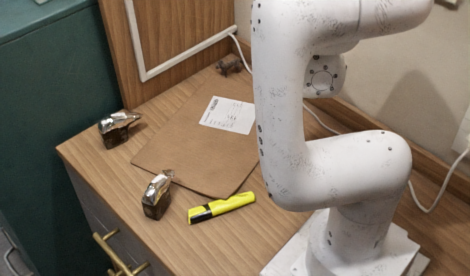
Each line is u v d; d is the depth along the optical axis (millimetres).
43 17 843
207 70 1133
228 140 977
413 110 869
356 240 650
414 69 822
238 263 799
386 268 688
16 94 885
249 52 1119
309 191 544
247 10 1070
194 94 1071
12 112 899
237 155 950
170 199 877
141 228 847
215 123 1010
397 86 868
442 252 806
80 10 885
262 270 772
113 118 940
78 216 1174
